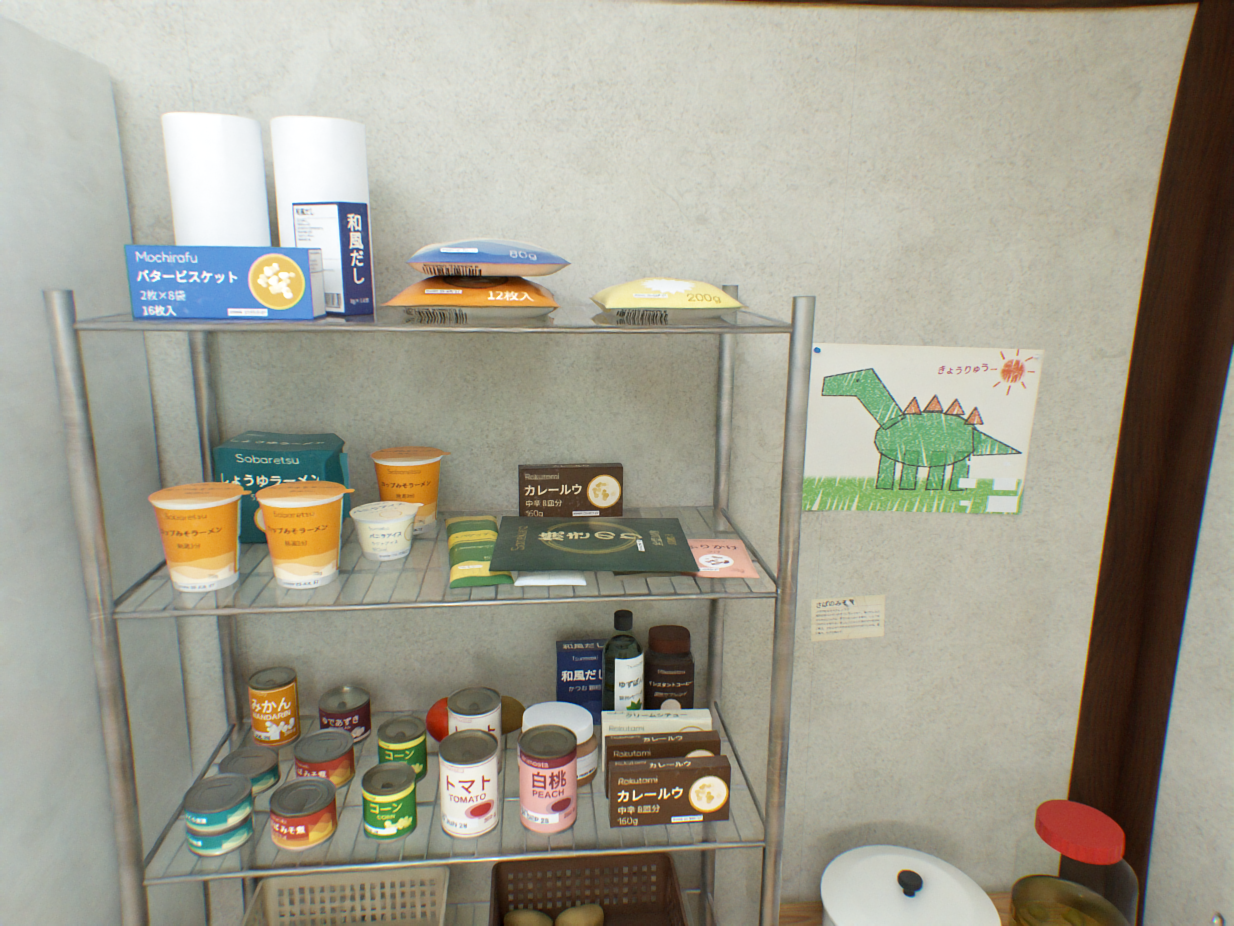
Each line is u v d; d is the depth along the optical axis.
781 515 0.998
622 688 1.269
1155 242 1.358
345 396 1.303
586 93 1.237
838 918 1.298
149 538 1.244
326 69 1.199
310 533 0.996
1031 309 1.373
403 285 1.274
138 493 1.211
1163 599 1.457
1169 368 1.408
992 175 1.319
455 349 1.302
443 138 1.233
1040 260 1.356
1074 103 1.306
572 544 1.090
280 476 1.141
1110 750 1.566
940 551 1.455
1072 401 1.415
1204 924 1.429
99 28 1.164
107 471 1.124
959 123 1.297
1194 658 1.407
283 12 1.178
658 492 1.385
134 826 1.006
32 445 0.959
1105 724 1.552
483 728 1.189
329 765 1.177
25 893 0.964
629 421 1.353
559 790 1.091
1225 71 1.308
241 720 1.367
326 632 1.386
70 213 1.046
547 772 1.081
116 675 0.963
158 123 1.195
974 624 1.493
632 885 1.453
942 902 1.317
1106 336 1.395
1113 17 1.283
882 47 1.261
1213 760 1.381
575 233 1.280
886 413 1.388
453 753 1.091
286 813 1.059
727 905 1.576
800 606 1.455
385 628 1.394
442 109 1.224
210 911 1.479
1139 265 1.373
